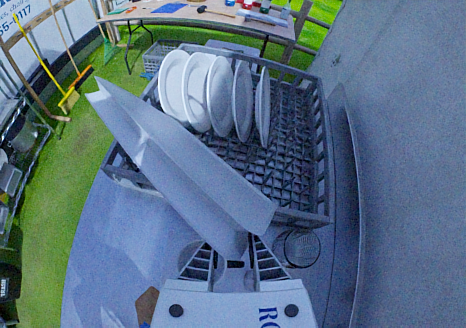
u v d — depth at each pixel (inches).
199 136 19.83
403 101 14.40
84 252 13.06
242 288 14.48
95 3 57.89
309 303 2.63
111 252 13.72
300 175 19.58
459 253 5.95
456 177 7.76
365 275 15.06
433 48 8.80
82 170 49.72
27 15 22.59
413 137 12.96
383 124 17.79
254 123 19.67
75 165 49.82
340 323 11.59
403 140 14.36
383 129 17.74
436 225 8.89
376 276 13.52
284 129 22.10
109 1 55.76
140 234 14.93
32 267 32.63
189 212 5.33
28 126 36.74
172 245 15.07
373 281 13.62
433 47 8.75
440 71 8.76
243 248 5.76
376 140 18.91
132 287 12.89
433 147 10.40
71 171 48.73
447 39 6.65
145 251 14.43
